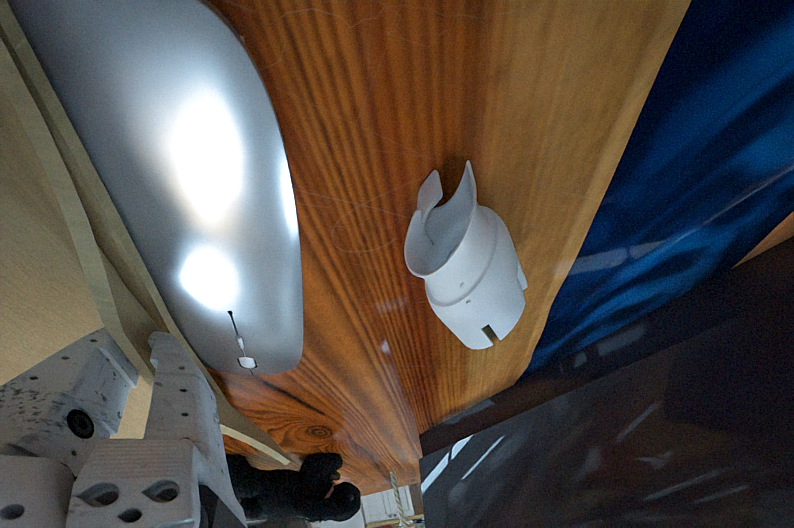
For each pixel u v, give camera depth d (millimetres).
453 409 284
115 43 51
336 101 70
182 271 82
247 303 96
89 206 64
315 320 137
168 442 59
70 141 55
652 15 67
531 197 102
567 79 75
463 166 89
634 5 65
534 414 234
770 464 145
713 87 82
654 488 177
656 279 157
